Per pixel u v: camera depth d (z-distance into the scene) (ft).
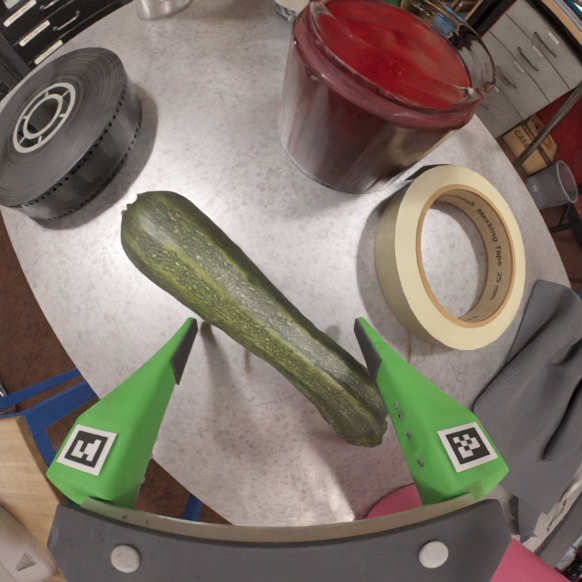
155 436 0.241
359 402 0.357
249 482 0.449
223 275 0.348
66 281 0.429
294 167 0.490
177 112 0.471
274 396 0.465
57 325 0.422
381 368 0.317
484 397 0.490
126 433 0.195
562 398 0.456
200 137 0.473
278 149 0.489
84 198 0.418
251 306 0.351
